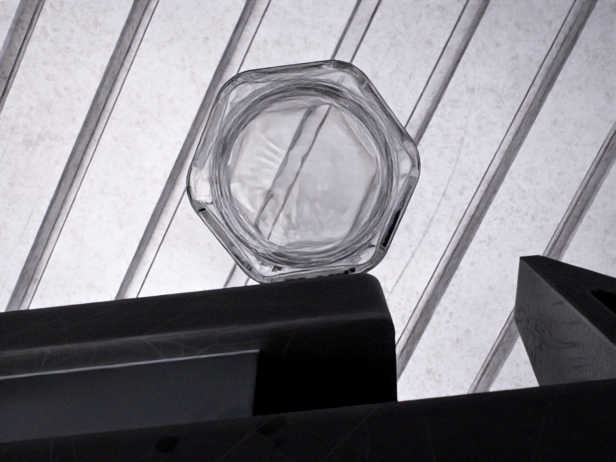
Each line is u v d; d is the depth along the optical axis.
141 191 0.236
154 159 0.234
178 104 0.231
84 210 0.236
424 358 0.252
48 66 0.227
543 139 0.239
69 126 0.231
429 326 0.250
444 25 0.230
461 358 0.253
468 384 0.255
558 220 0.245
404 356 0.257
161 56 0.228
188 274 0.242
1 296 0.240
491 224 0.244
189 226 0.239
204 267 0.242
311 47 0.230
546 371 0.091
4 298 0.241
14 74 0.238
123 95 0.230
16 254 0.238
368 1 0.239
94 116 0.236
